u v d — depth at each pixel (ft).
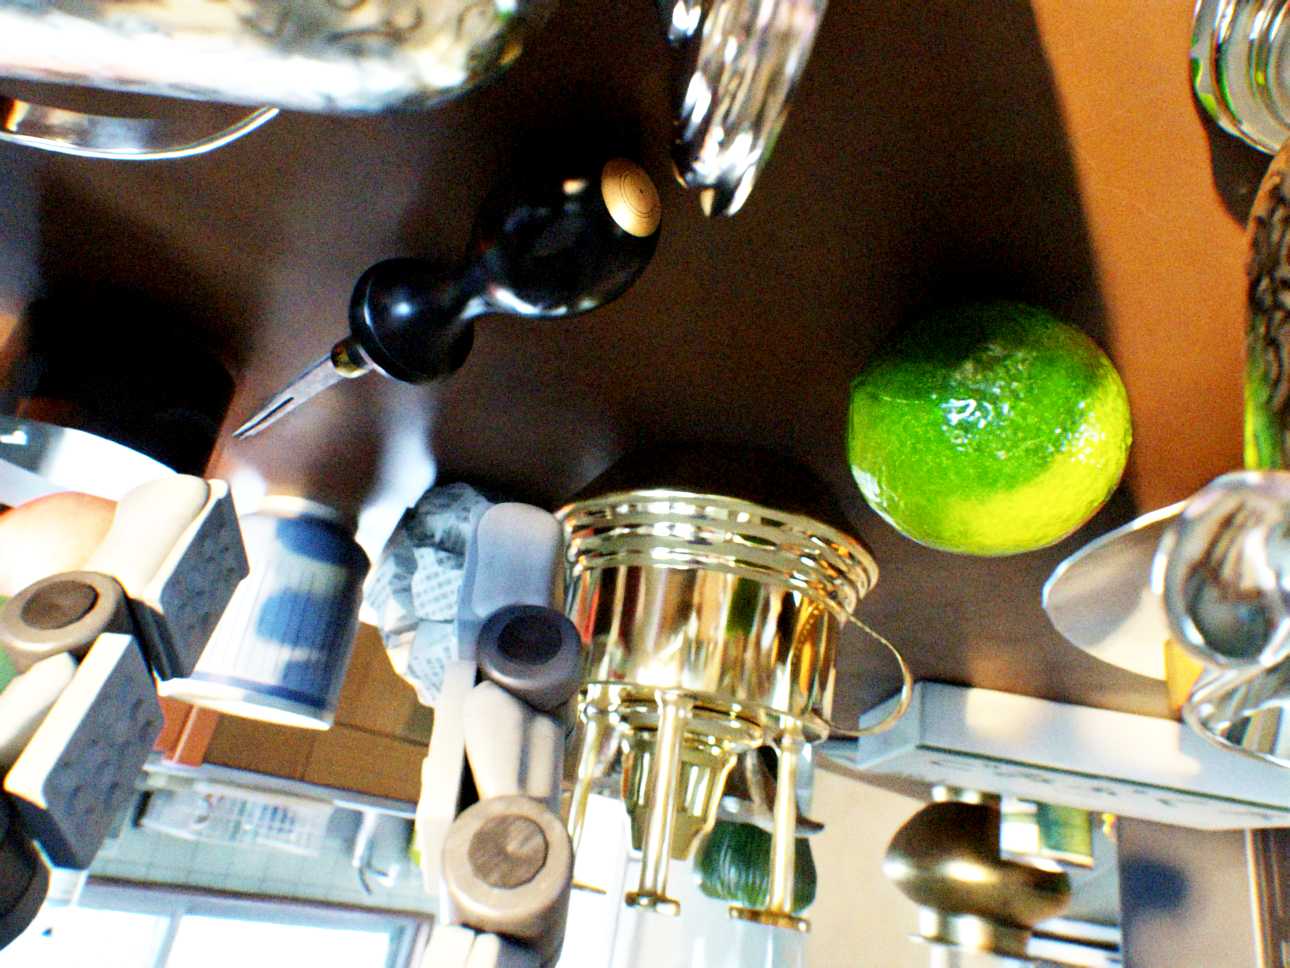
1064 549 0.932
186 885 7.591
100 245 0.700
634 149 0.511
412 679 0.987
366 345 0.602
